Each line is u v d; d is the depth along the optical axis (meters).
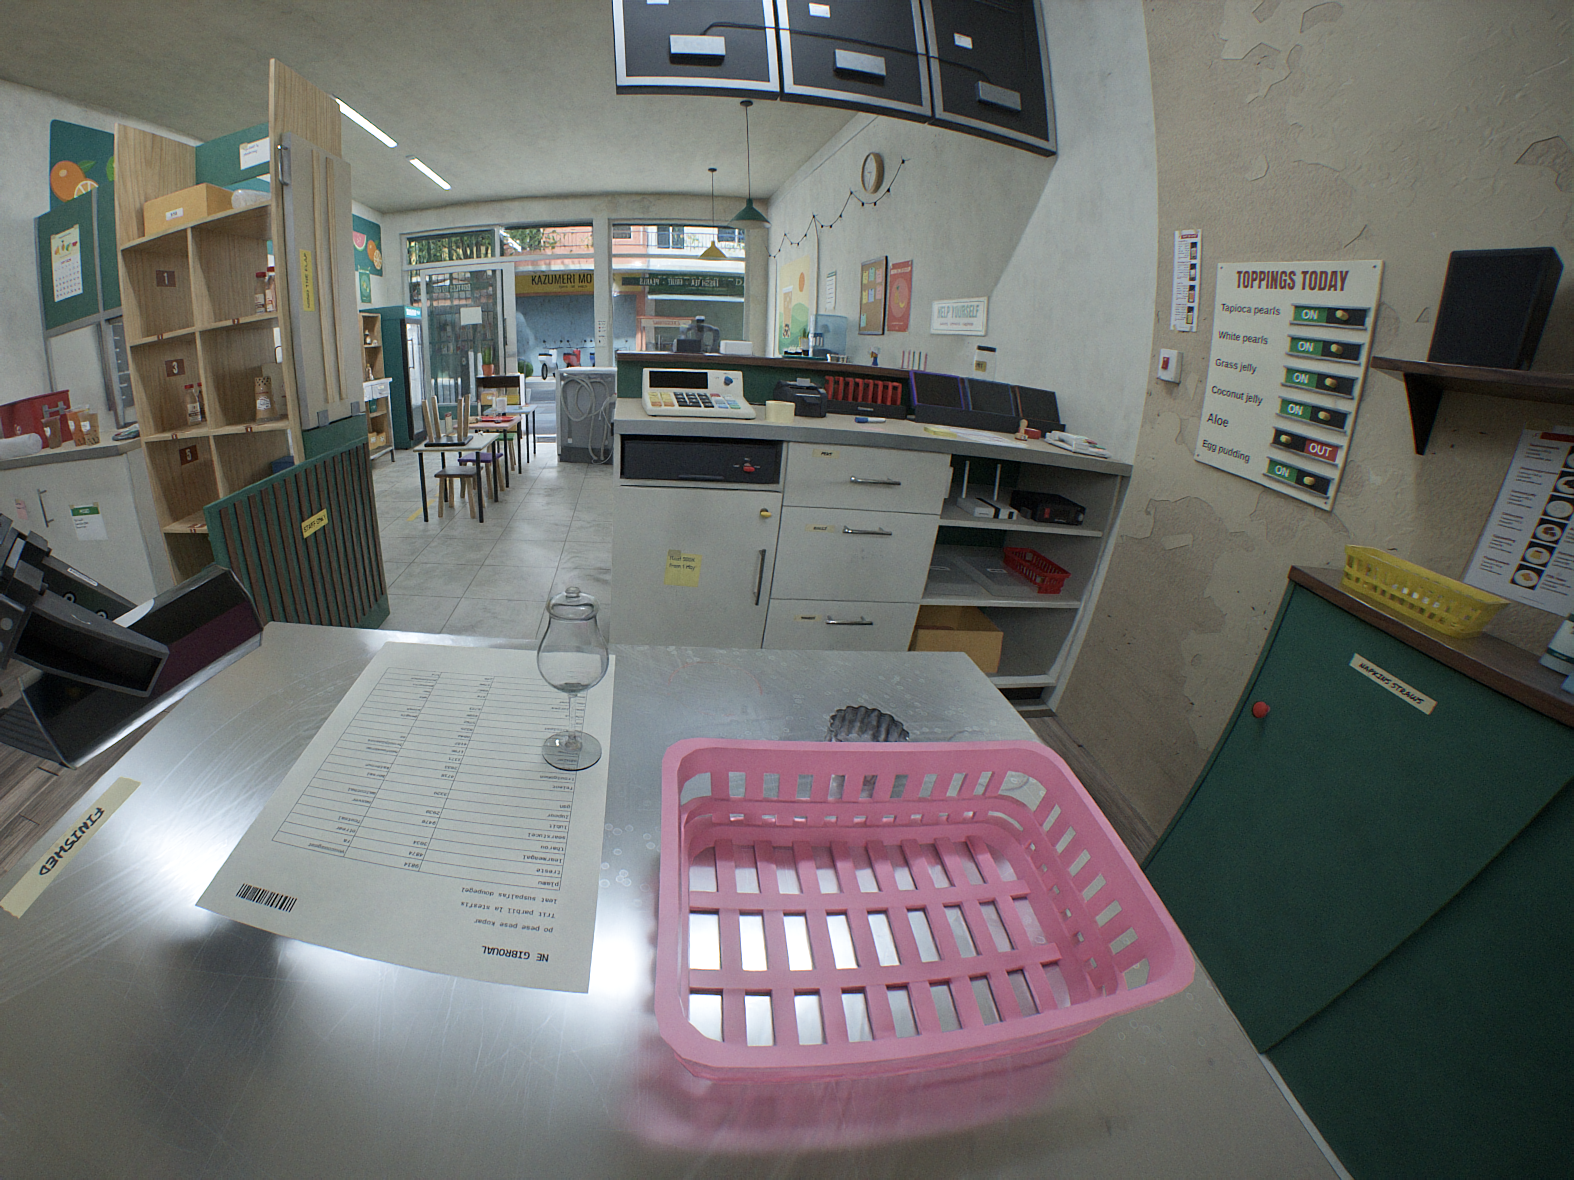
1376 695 0.296
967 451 1.277
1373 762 0.283
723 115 3.199
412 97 2.925
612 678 0.446
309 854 0.282
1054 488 1.555
